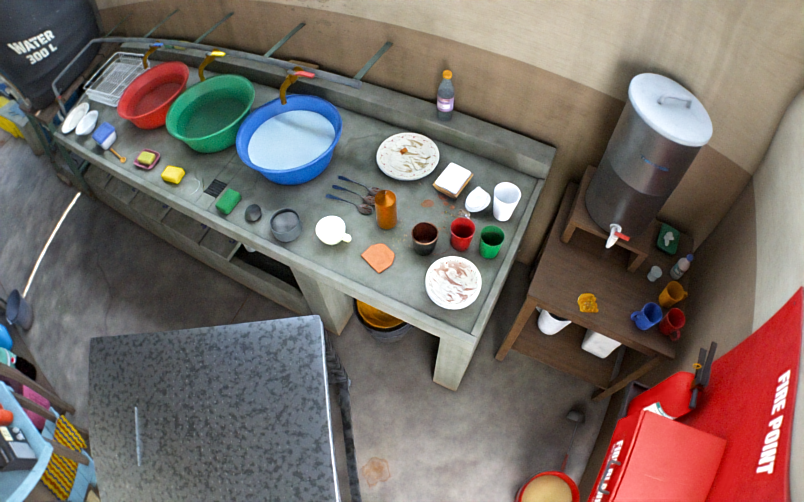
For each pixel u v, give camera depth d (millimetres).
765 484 527
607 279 1532
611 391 1866
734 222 1326
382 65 1715
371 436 1995
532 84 1473
